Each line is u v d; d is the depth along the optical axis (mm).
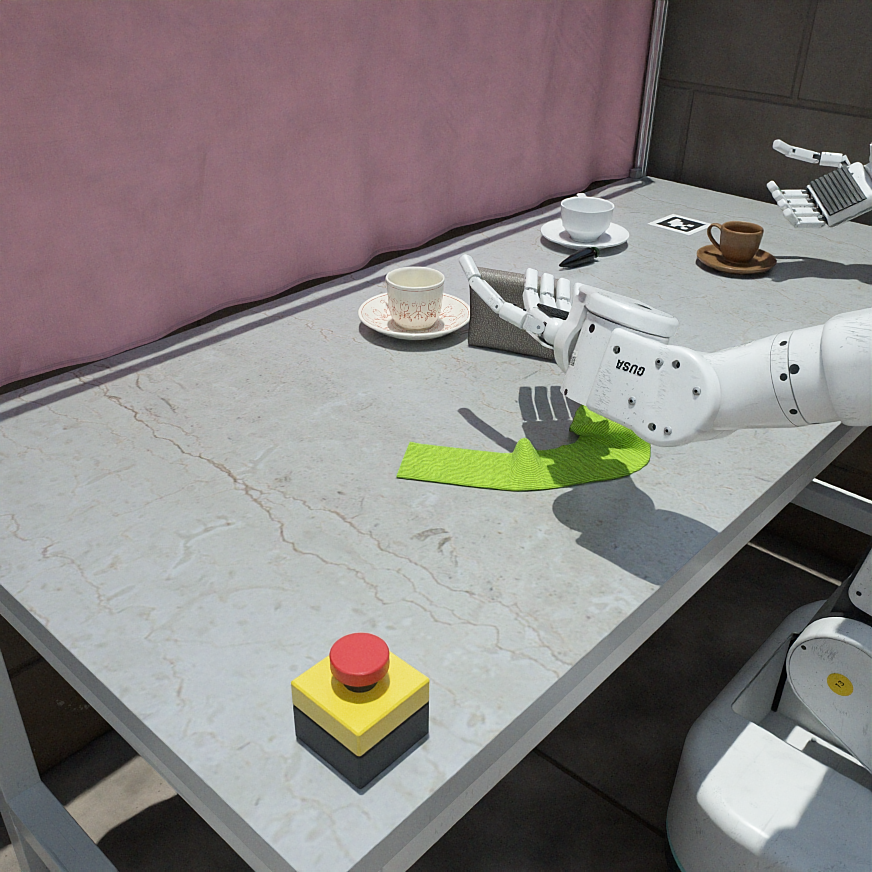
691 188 1870
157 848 1413
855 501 1858
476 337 1199
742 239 1437
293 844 576
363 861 572
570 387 817
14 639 1384
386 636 737
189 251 1213
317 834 582
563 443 999
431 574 804
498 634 741
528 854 1414
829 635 1040
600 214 1507
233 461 956
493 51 1522
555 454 972
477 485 921
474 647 728
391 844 592
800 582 1985
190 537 844
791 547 2091
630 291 1382
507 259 1493
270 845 576
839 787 1077
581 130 1765
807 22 1672
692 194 1833
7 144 993
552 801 1497
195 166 1179
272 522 866
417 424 1029
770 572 2013
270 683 691
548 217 1688
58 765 1542
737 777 1086
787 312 1323
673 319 793
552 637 739
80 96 1022
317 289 1368
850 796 1066
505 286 1148
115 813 1464
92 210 1079
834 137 1711
